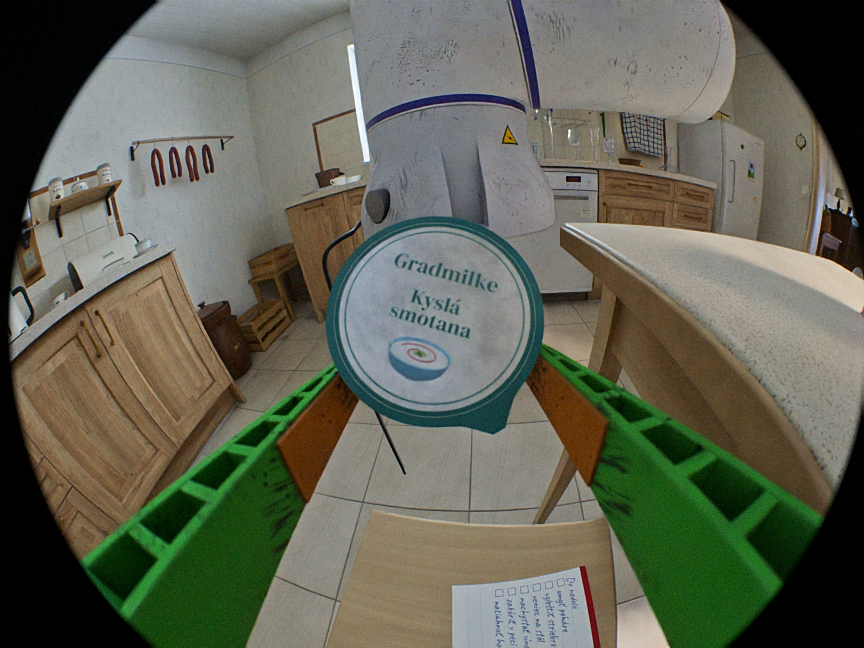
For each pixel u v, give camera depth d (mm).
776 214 837
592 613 130
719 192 994
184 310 809
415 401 73
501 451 813
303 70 1286
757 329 54
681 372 123
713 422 88
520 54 125
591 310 1501
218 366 993
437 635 145
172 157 825
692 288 89
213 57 819
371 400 73
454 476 757
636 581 334
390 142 173
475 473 756
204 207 1268
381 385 74
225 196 1447
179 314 782
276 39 1043
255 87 1321
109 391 415
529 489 673
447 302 79
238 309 1684
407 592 192
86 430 281
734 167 789
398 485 747
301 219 1447
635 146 1307
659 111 123
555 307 1592
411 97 146
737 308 69
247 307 1783
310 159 1723
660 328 99
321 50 1193
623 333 205
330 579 467
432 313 79
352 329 78
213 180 1296
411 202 175
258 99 1393
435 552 235
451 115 151
